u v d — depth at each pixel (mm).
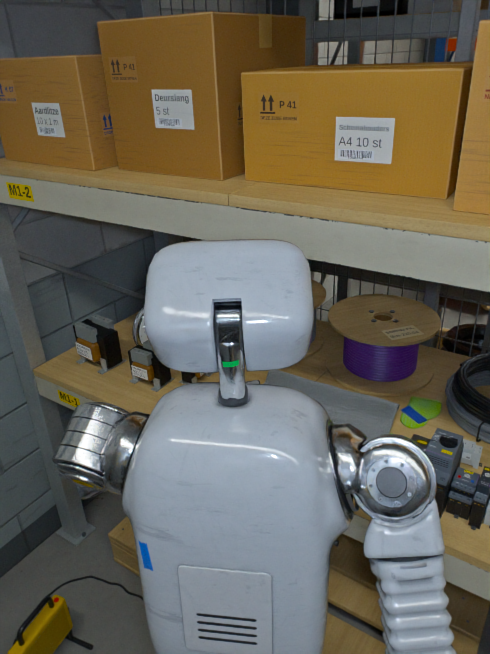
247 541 576
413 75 837
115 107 1160
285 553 577
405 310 1569
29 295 1613
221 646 643
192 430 576
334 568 1733
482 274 786
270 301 551
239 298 556
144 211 1121
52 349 1869
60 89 1182
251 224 981
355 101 900
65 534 2060
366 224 854
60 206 1270
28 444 1875
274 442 560
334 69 929
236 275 567
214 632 634
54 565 1943
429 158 876
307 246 934
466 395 1330
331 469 598
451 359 1641
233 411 601
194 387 659
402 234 829
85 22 1686
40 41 1574
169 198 1067
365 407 1406
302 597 604
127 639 1687
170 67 1040
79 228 1849
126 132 1171
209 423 583
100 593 1835
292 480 552
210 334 548
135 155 1184
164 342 559
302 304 557
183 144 1098
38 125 1277
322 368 1623
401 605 586
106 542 2027
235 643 637
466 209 818
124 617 1753
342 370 1587
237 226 1001
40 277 1760
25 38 1534
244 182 1065
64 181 1223
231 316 565
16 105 1296
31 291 1742
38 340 1678
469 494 1074
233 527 572
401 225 823
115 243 2006
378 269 876
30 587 1866
